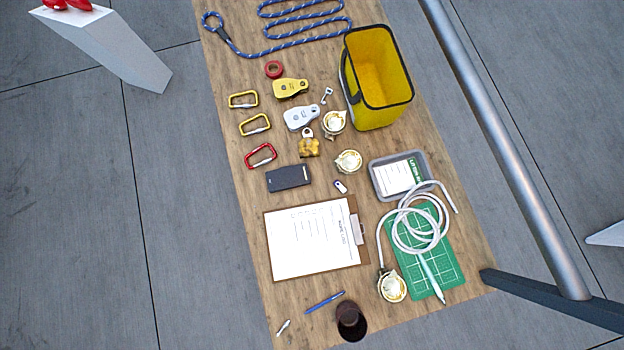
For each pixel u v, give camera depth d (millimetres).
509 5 1893
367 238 683
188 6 1911
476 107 503
